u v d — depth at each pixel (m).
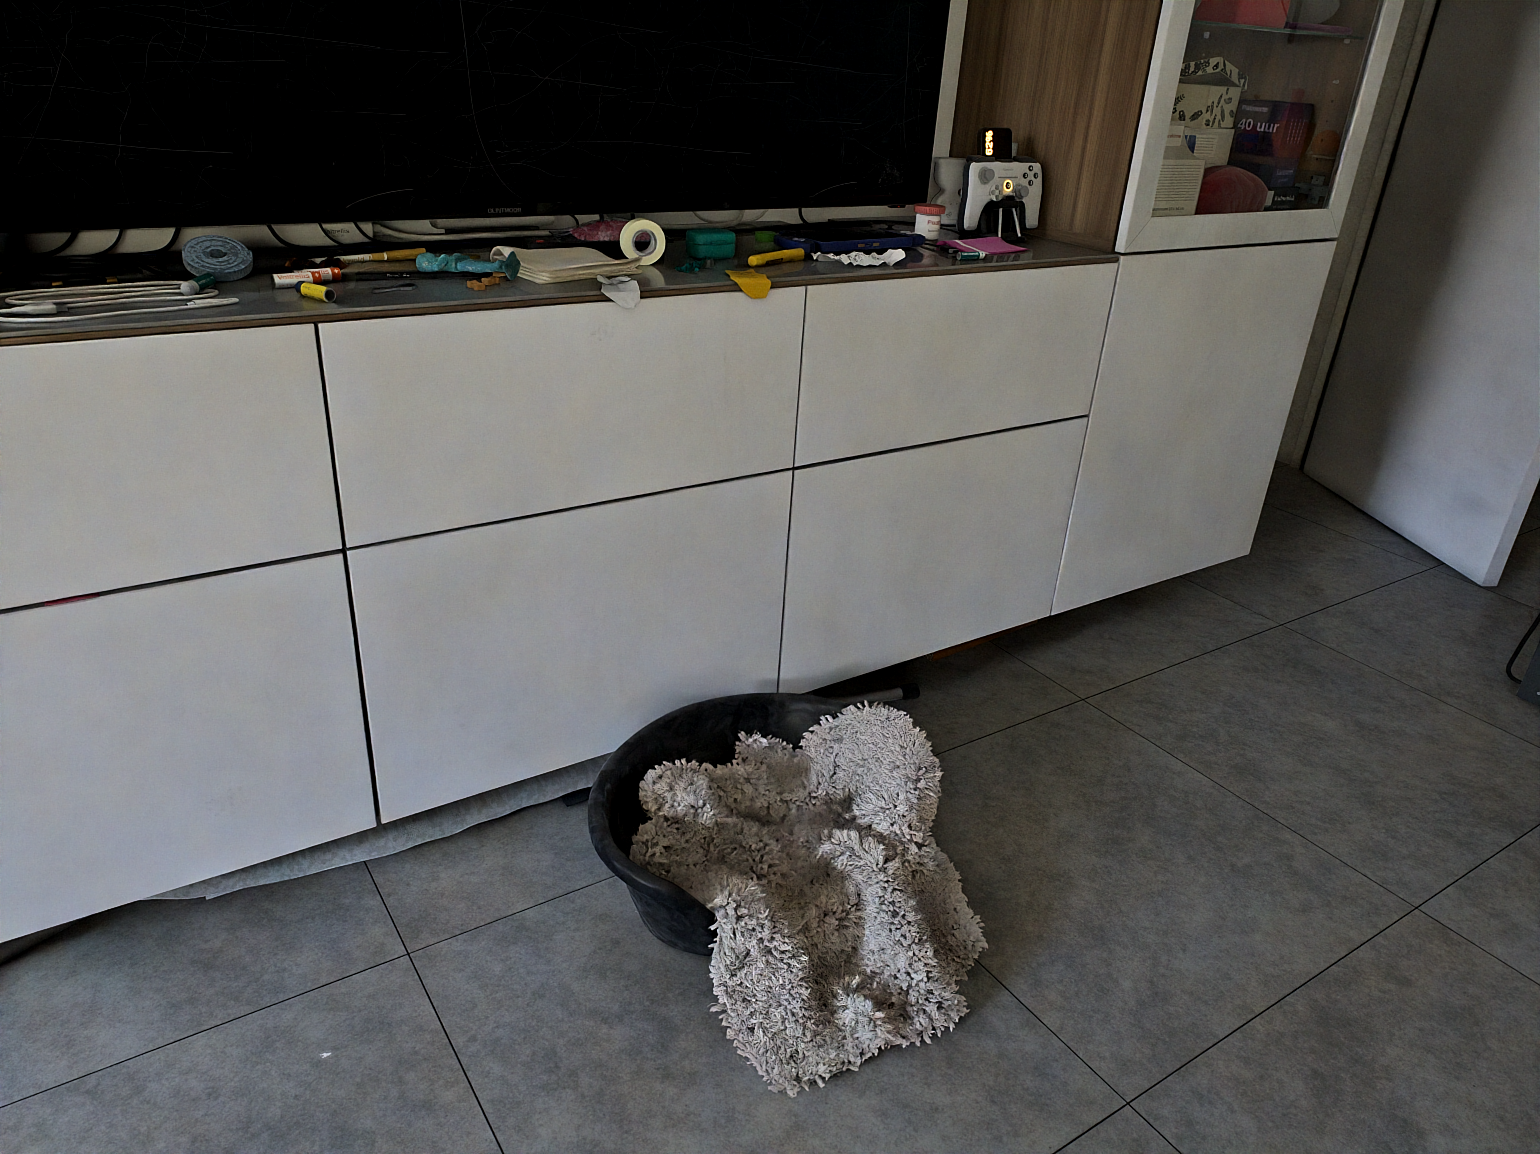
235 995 1.259
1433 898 1.527
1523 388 2.360
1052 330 1.671
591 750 1.499
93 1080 1.150
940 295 1.516
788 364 1.419
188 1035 1.207
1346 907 1.500
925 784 1.442
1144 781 1.738
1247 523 2.224
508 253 1.302
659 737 1.471
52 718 1.090
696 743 1.514
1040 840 1.592
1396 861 1.595
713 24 1.460
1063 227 1.770
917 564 1.716
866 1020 1.213
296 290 1.125
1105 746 1.821
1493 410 2.441
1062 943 1.408
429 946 1.343
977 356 1.604
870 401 1.524
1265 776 1.770
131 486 1.045
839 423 1.508
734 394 1.391
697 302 1.307
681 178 1.524
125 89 1.138
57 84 1.106
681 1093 1.176
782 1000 1.235
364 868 1.460
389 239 1.449
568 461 1.297
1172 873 1.543
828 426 1.500
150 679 1.128
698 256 1.439
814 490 1.533
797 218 1.830
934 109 1.713
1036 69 1.751
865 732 1.519
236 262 1.178
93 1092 1.137
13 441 0.976
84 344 0.977
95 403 1.000
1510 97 2.392
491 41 1.316
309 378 1.095
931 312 1.520
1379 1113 1.203
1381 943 1.441
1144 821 1.646
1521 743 1.903
